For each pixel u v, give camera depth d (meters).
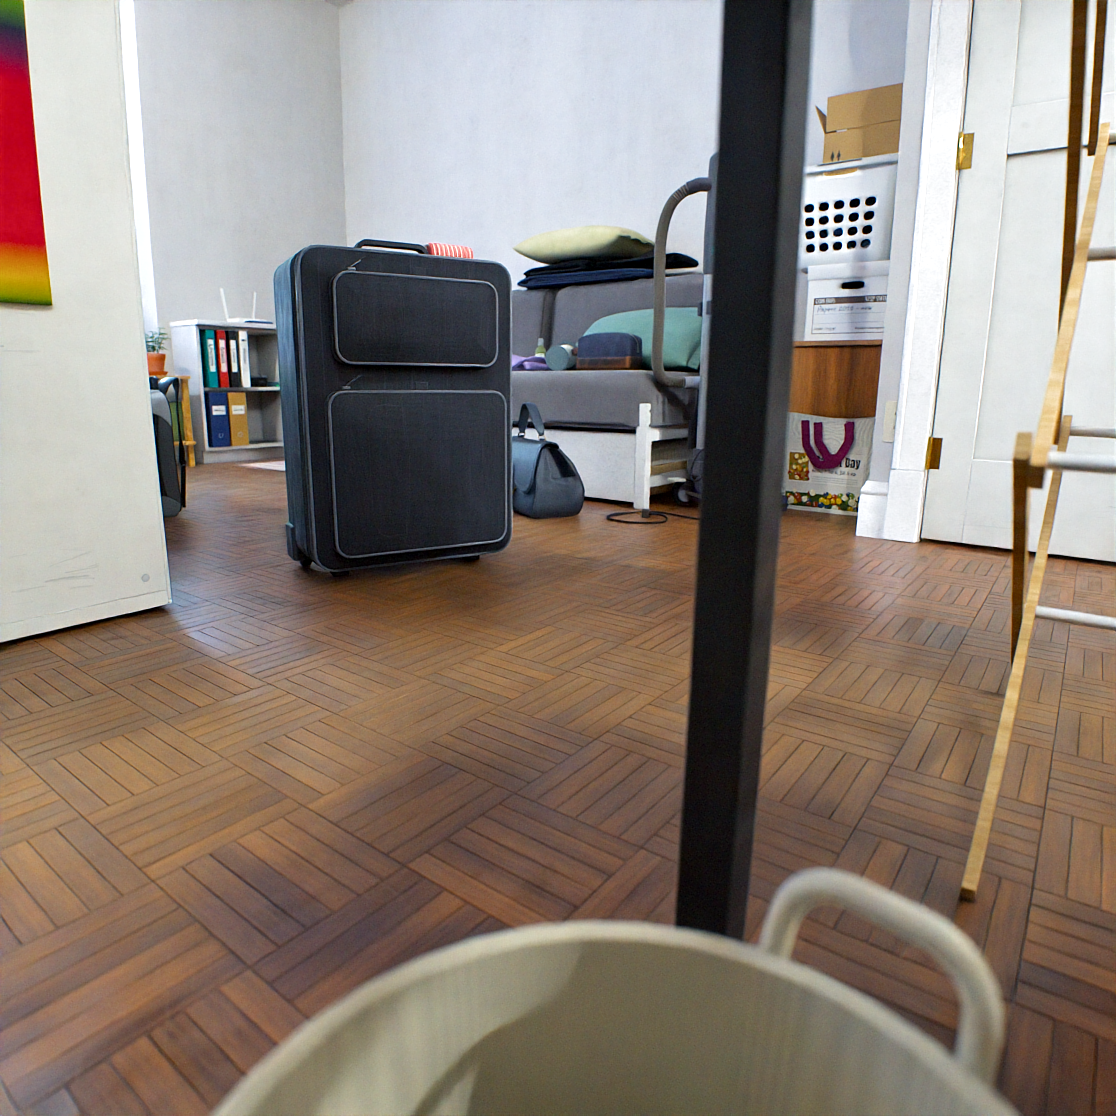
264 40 3.975
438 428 1.525
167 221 3.722
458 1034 0.295
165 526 2.143
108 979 0.503
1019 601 0.719
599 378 2.514
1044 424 0.516
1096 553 1.770
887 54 2.636
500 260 3.899
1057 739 0.871
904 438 1.979
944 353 1.900
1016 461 0.500
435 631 1.251
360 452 1.452
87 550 1.225
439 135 4.003
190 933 0.550
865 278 2.453
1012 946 0.541
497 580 1.582
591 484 2.639
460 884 0.614
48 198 1.100
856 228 2.486
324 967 0.521
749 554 0.432
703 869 0.491
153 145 3.606
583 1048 0.315
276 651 1.149
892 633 1.258
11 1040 0.449
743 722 0.455
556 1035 0.311
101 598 1.254
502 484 1.637
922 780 0.781
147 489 1.292
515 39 3.598
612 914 0.580
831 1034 0.271
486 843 0.671
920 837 0.680
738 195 0.399
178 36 3.611
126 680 1.026
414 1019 0.281
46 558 1.175
